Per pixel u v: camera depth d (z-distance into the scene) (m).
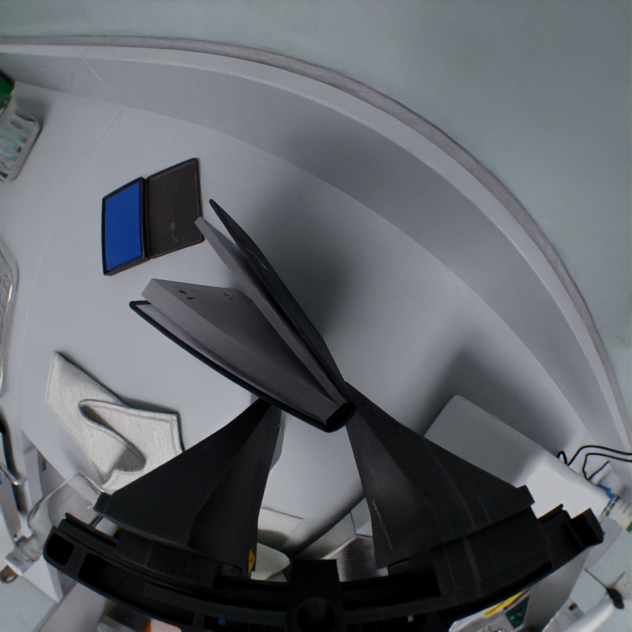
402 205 0.151
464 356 0.200
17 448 0.184
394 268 0.191
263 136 0.153
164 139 0.171
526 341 0.192
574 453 0.236
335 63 0.083
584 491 0.090
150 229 0.176
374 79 0.084
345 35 0.061
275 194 0.182
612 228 0.054
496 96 0.054
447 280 0.194
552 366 0.183
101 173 0.168
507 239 0.104
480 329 0.199
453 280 0.194
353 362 0.195
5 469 0.137
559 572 0.097
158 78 0.101
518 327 0.183
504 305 0.172
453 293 0.195
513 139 0.067
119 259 0.168
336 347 0.194
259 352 0.077
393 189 0.139
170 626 0.683
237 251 0.098
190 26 0.068
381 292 0.192
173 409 0.192
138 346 0.186
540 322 0.143
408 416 0.202
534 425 0.216
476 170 0.107
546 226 0.096
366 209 0.186
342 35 0.062
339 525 0.191
